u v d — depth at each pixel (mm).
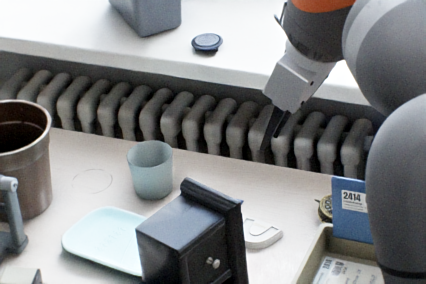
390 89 1185
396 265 1054
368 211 1077
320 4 1389
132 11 2262
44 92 2506
